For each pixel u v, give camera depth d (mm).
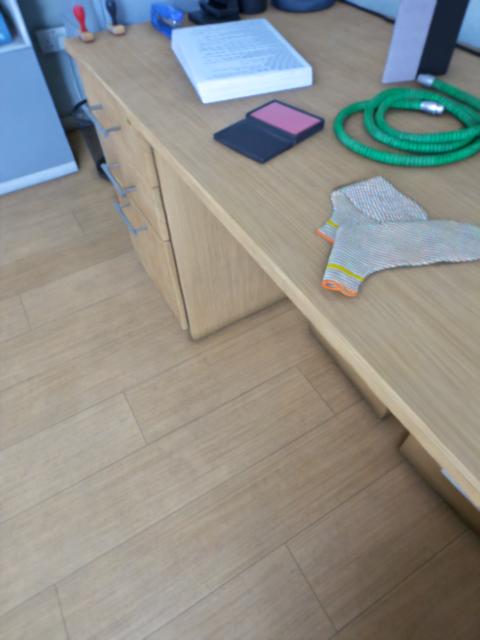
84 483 1050
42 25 1887
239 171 590
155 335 1339
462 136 584
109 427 1143
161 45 922
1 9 1758
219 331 1340
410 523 965
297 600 879
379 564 915
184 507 1005
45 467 1079
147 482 1045
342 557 926
